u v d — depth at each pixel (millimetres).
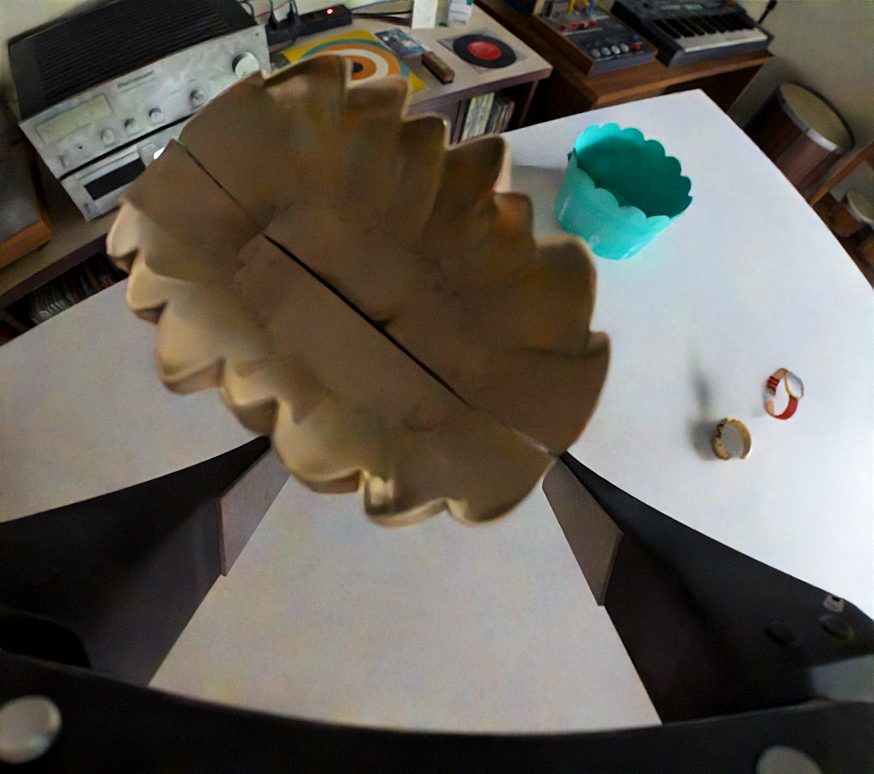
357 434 64
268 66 719
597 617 500
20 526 54
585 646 487
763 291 713
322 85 57
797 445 616
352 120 58
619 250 652
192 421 521
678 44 1172
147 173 55
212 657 435
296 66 51
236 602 460
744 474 587
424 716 442
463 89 1004
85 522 59
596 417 587
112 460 491
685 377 627
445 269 70
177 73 626
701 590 58
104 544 55
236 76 699
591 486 100
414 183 64
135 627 50
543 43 1164
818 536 568
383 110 58
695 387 624
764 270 732
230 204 67
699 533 77
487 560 510
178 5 654
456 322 73
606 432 582
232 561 83
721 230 748
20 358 513
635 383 612
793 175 1792
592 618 499
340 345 72
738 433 608
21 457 472
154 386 528
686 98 894
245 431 526
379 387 72
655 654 60
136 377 529
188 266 62
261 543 486
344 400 69
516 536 523
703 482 575
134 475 489
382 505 50
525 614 493
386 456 63
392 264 73
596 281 50
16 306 803
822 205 1898
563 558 520
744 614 52
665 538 75
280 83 54
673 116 856
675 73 1223
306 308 73
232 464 92
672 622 57
